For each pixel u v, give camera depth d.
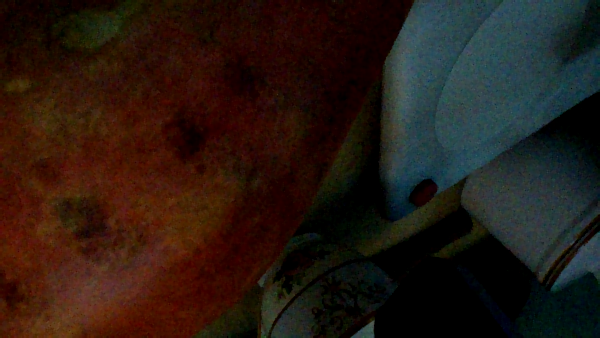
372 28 0.105
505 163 0.349
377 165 0.285
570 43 0.272
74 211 0.081
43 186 0.079
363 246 0.345
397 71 0.206
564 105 0.326
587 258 0.324
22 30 0.079
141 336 0.095
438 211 0.384
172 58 0.082
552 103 0.312
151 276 0.087
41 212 0.080
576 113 0.421
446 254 0.463
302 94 0.094
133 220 0.083
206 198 0.087
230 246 0.091
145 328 0.093
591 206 0.311
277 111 0.091
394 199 0.275
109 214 0.082
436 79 0.218
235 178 0.088
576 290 0.674
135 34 0.080
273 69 0.090
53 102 0.077
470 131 0.270
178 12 0.082
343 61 0.100
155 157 0.083
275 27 0.090
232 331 0.312
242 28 0.087
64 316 0.086
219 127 0.087
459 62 0.220
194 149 0.085
